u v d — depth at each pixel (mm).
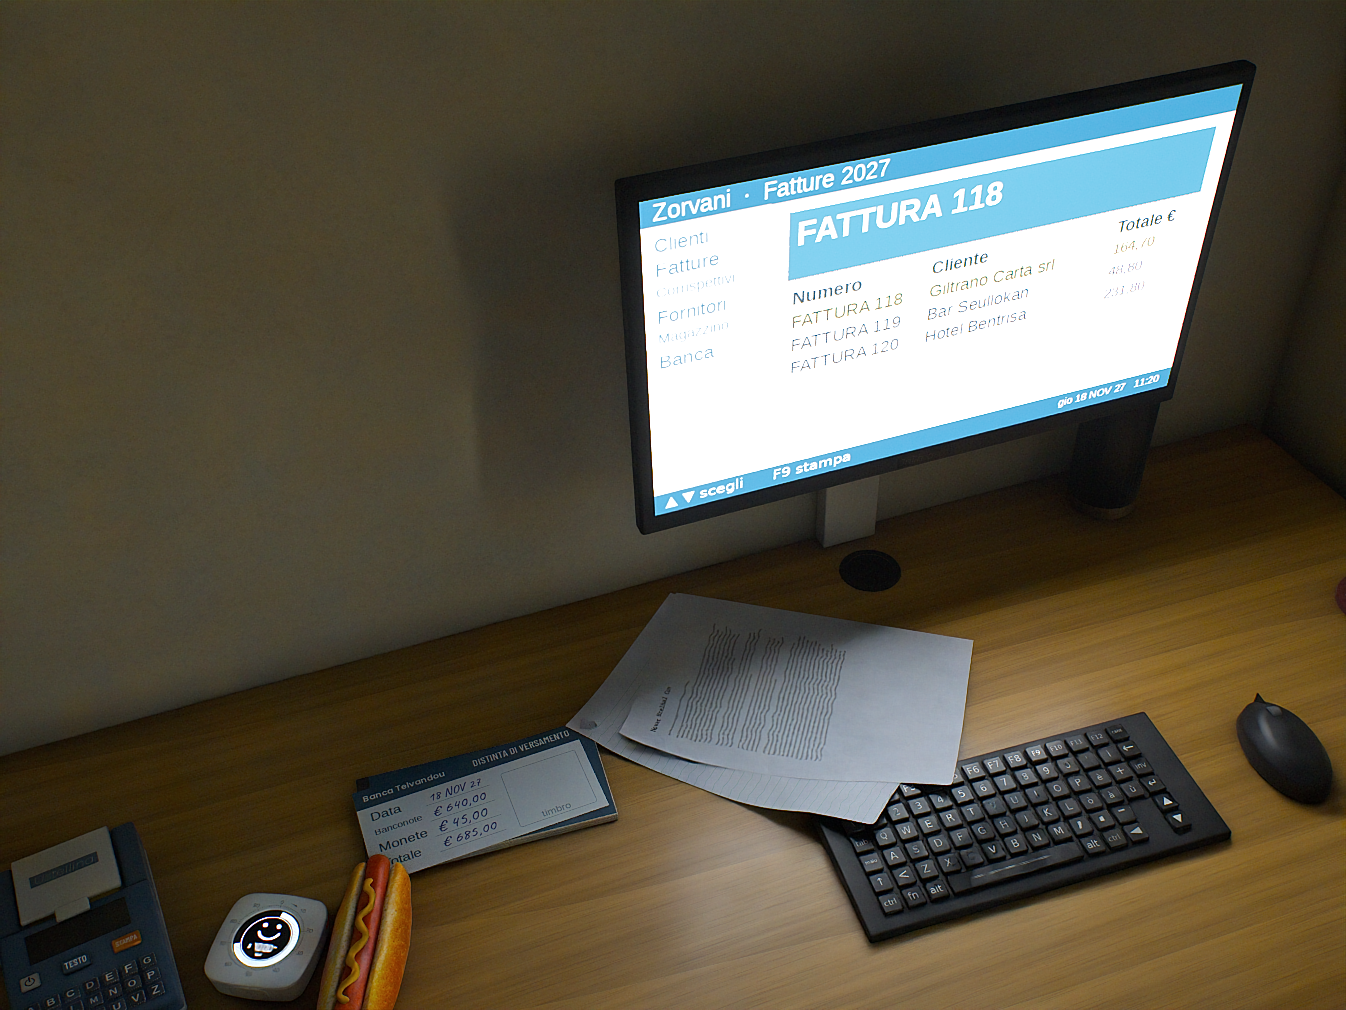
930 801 1122
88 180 945
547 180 1065
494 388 1164
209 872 1109
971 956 1029
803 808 1118
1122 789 1128
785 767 1172
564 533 1291
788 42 1068
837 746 1190
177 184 968
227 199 986
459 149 1025
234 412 1091
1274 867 1084
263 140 970
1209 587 1339
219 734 1225
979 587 1348
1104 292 1147
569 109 1037
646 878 1091
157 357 1040
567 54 1010
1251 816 1123
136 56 908
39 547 1103
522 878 1094
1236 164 1311
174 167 960
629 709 1232
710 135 1092
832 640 1294
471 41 980
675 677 1261
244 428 1103
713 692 1245
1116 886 1074
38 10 873
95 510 1101
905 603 1333
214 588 1187
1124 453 1363
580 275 1127
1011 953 1030
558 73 1017
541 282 1118
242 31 922
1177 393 1481
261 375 1080
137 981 997
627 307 990
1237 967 1017
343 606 1250
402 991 1019
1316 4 1229
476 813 1135
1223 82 1058
